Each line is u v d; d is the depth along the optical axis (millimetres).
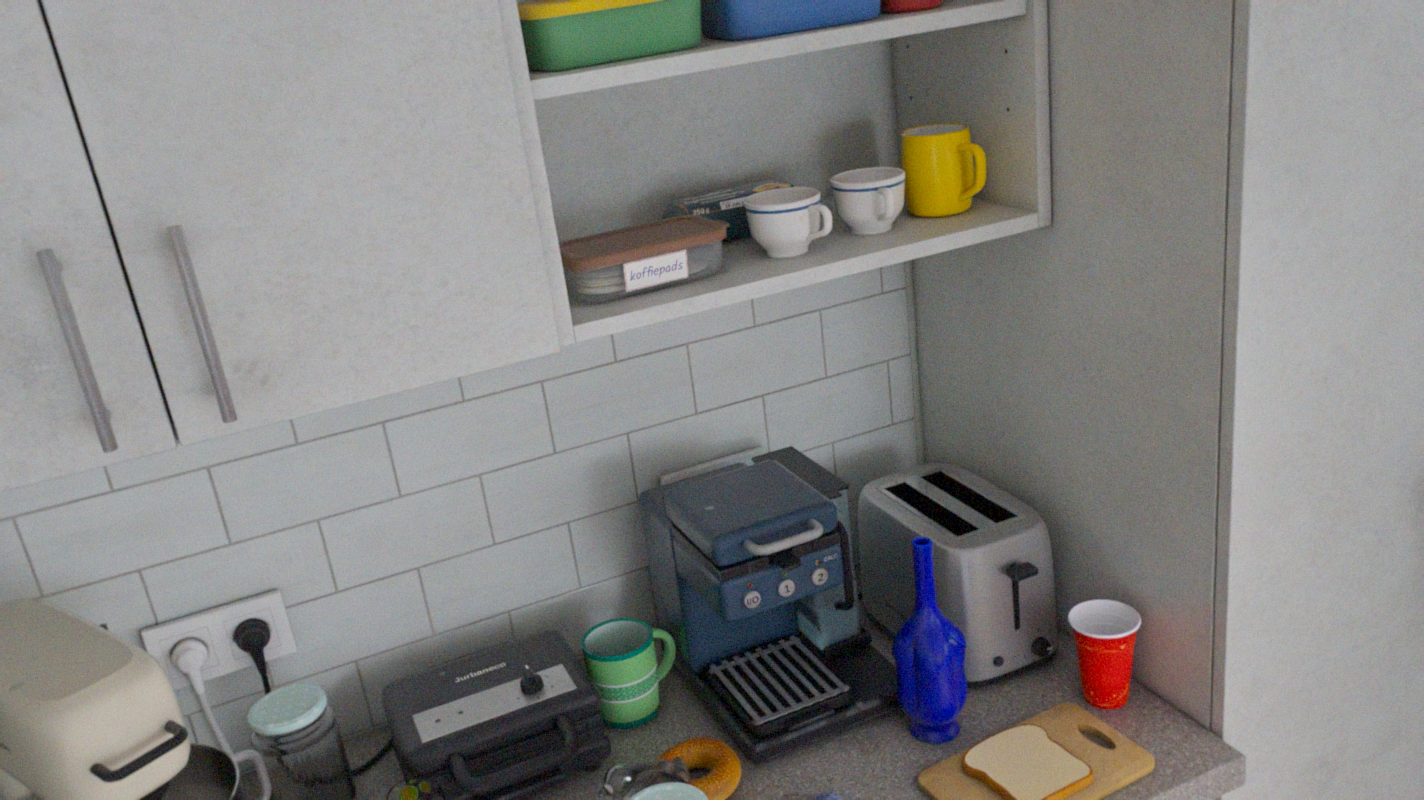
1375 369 1276
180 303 1014
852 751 1402
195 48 965
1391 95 1170
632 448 1600
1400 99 1176
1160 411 1305
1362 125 1166
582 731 1396
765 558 1341
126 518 1365
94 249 977
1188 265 1212
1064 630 1581
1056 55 1312
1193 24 1129
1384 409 1301
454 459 1503
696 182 1509
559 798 1388
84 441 1015
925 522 1496
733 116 1504
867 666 1497
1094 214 1321
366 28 1012
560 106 1412
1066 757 1313
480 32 1050
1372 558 1367
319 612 1489
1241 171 1123
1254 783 1398
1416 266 1255
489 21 1050
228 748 1439
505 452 1528
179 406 1038
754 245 1395
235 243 1018
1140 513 1379
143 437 1033
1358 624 1391
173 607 1415
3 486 1000
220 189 1002
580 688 1391
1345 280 1218
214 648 1432
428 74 1042
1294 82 1115
